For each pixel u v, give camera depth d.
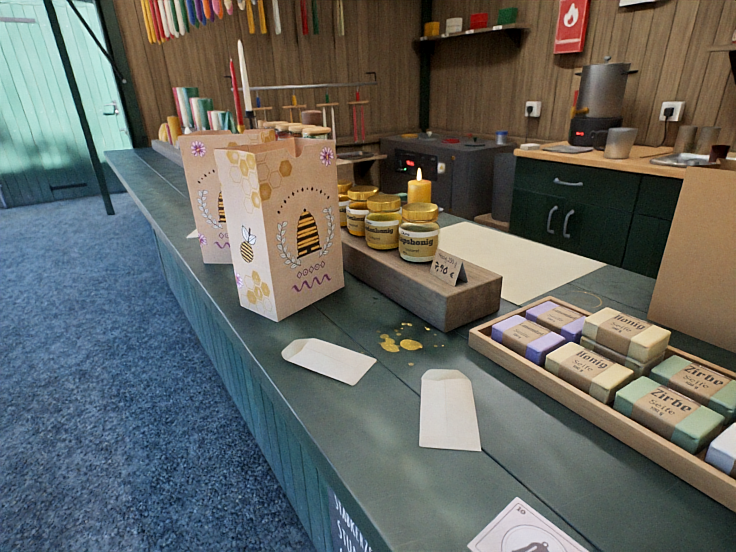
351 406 0.490
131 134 2.570
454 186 2.926
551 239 2.316
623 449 0.424
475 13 3.051
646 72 2.269
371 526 0.366
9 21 4.562
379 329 0.639
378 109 3.472
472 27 2.930
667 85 2.206
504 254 0.887
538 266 0.827
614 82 2.134
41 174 5.107
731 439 0.391
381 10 3.217
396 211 0.742
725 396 0.441
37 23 4.680
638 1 2.188
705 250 0.558
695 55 2.084
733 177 0.517
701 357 0.554
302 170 0.636
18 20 4.594
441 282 0.638
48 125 4.997
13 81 4.748
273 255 0.627
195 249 0.976
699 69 2.085
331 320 0.670
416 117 3.697
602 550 0.337
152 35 2.168
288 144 0.715
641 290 0.724
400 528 0.357
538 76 2.772
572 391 0.466
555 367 0.507
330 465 0.420
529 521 0.358
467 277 0.651
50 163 5.119
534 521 0.358
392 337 0.618
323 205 0.683
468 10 3.094
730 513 0.362
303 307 0.702
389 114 3.542
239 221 0.641
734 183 0.517
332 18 3.041
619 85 2.145
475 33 2.902
